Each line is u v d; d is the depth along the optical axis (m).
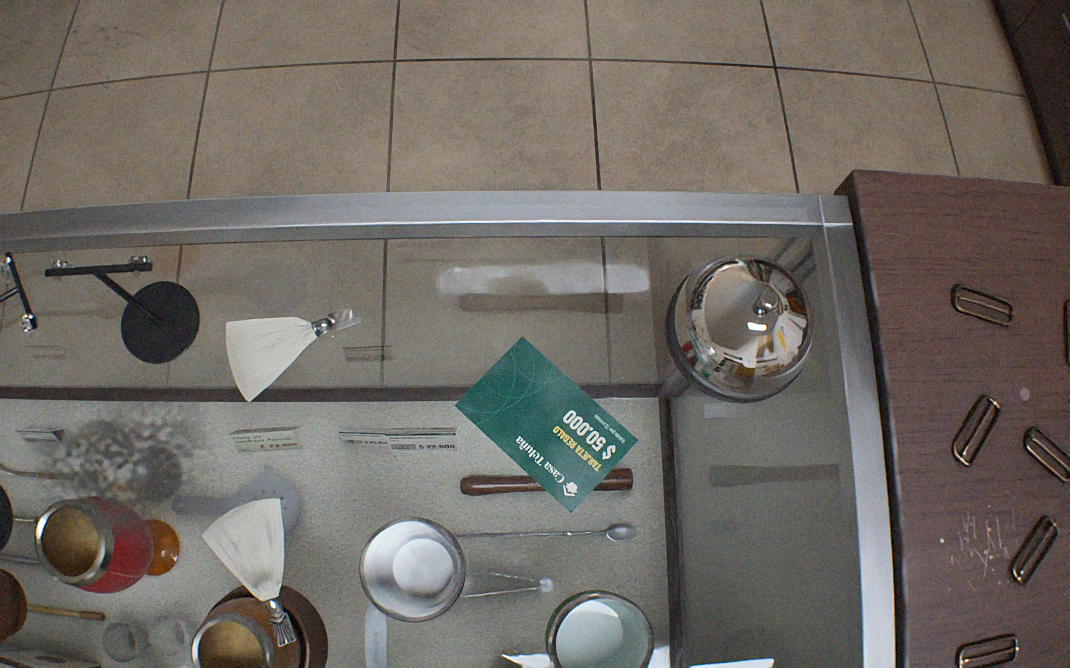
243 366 0.434
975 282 0.469
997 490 0.431
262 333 0.438
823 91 1.611
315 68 1.584
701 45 1.630
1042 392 0.450
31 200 1.486
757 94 1.600
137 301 0.406
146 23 1.614
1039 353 0.457
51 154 1.517
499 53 1.605
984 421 0.443
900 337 0.457
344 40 1.605
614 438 0.434
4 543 0.399
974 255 0.474
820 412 0.550
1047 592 0.413
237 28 1.611
